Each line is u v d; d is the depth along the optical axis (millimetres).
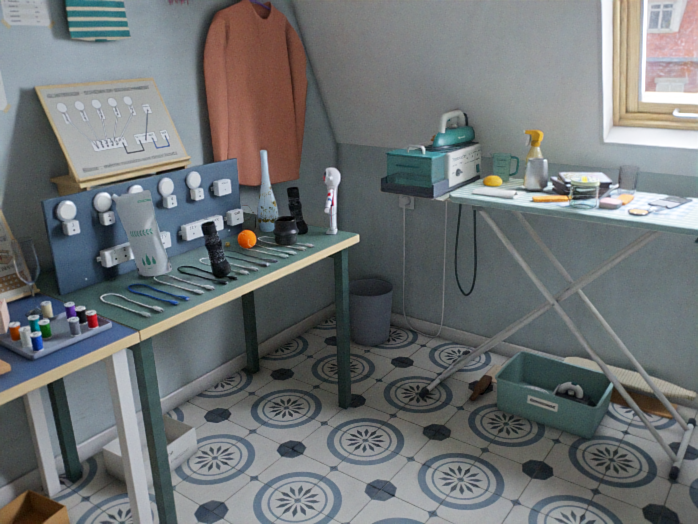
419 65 2659
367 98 2942
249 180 2682
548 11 2211
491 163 2792
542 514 2027
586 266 2673
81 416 2307
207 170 2240
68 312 1679
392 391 2747
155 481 1856
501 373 2590
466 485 2165
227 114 2525
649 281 2538
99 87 2079
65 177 2025
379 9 2578
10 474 2121
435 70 2633
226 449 2384
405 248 3198
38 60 1948
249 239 2208
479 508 2059
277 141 2792
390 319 3376
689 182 2350
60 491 2181
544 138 2572
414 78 2719
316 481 2201
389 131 3009
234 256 2171
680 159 2319
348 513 2050
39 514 2068
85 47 2064
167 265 1987
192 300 1812
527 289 2865
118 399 1670
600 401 2368
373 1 2568
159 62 2304
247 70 2560
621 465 2247
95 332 1609
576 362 2732
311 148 3104
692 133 2321
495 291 2965
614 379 2274
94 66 2101
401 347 3133
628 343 2661
